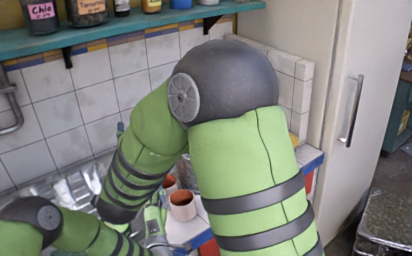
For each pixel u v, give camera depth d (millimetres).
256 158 264
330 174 1474
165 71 1292
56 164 1040
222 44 280
